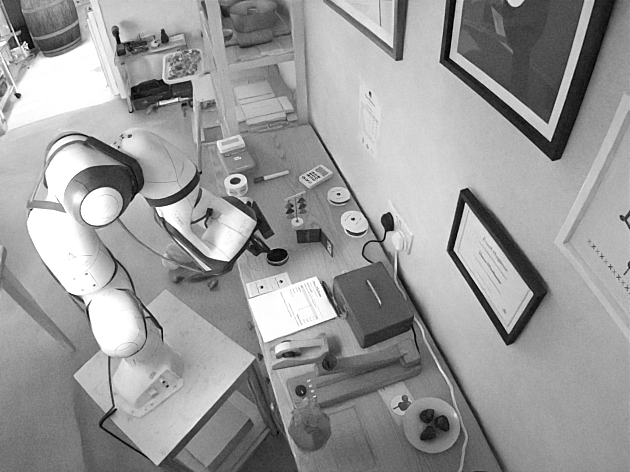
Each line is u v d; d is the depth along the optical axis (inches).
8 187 111.61
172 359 41.41
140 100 132.72
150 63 136.48
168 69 96.66
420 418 37.05
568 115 18.56
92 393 41.45
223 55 57.50
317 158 63.52
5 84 142.40
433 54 30.05
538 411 27.91
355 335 43.21
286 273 49.34
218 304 83.69
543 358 26.36
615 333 19.51
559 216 22.15
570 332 23.20
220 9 71.09
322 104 61.88
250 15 62.25
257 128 69.59
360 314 41.95
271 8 67.29
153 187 27.90
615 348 19.64
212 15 52.65
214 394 41.70
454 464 34.49
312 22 55.46
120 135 26.40
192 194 30.69
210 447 55.84
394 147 41.77
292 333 43.90
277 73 82.60
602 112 17.22
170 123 128.45
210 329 46.84
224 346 45.40
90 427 66.36
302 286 47.42
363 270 45.57
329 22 49.18
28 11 157.19
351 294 43.57
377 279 44.73
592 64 16.44
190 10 127.80
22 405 68.21
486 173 28.10
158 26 127.99
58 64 170.29
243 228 37.31
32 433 64.73
